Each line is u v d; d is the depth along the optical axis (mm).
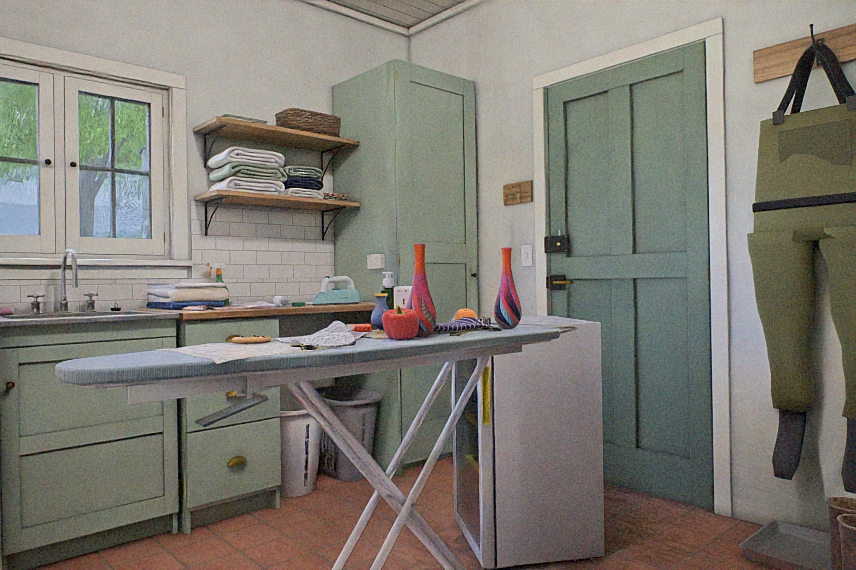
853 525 1600
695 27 2671
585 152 3119
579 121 3144
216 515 2630
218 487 2565
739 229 2558
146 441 2421
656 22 2821
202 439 2523
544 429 2169
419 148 3357
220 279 3123
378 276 3371
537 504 2162
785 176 2305
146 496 2417
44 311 2679
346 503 2825
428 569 2160
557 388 2179
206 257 3167
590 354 2202
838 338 2221
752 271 2425
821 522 2342
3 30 2599
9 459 2110
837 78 2209
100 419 2311
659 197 2827
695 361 2688
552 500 2172
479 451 2153
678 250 2763
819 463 2346
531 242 3369
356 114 3512
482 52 3627
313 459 2967
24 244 2662
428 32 3977
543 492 2166
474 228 3627
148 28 2997
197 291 2752
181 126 3083
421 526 1534
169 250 3080
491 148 3581
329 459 3204
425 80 3383
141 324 2409
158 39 3028
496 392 2139
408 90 3299
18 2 2636
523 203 3408
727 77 2589
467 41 3718
